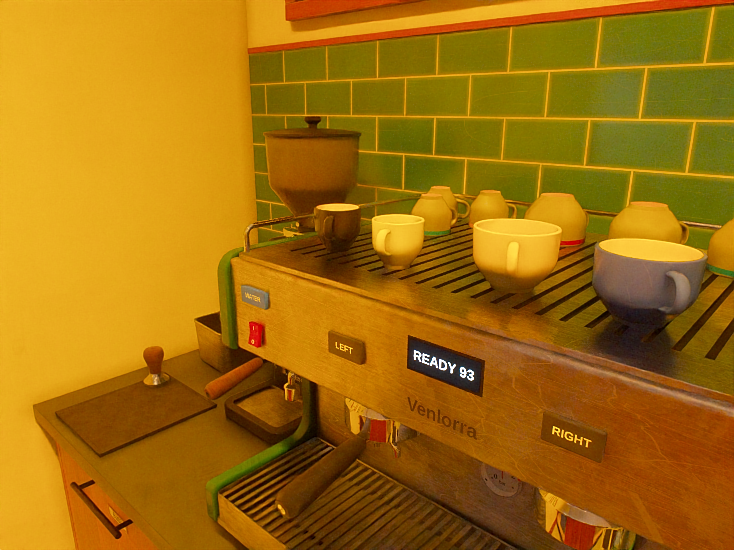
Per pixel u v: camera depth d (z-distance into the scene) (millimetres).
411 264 666
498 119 979
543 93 915
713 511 374
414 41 1063
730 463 360
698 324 491
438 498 753
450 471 727
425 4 1040
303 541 686
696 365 402
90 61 1144
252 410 1118
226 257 725
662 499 396
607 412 411
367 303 561
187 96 1318
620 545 465
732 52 730
